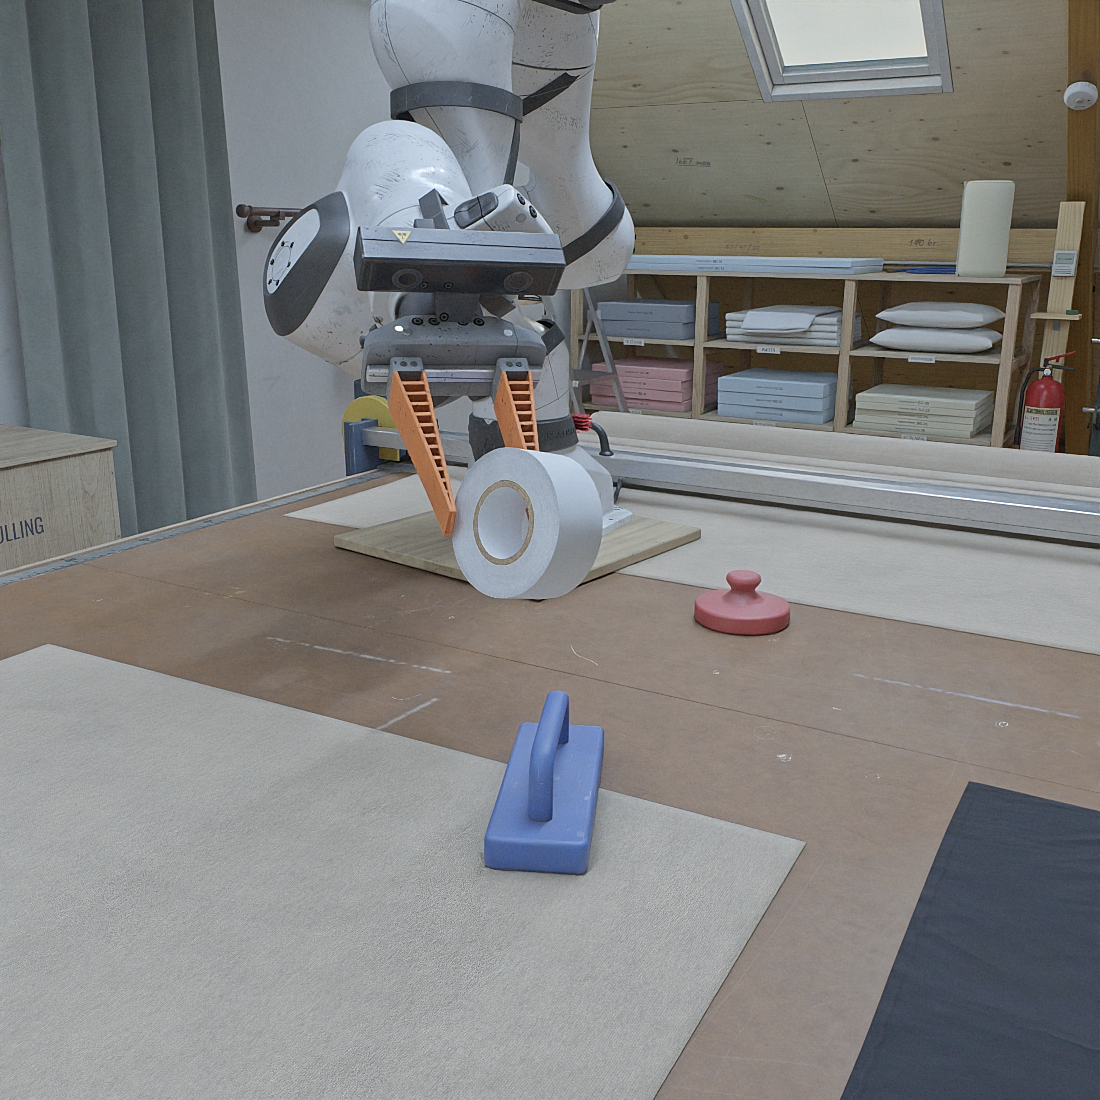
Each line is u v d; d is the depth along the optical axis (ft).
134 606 3.510
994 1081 1.554
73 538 8.044
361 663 3.058
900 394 15.865
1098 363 19.155
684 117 16.550
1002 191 14.500
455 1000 1.708
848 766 2.484
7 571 3.871
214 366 11.050
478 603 3.565
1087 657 3.144
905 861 2.107
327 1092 1.523
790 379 16.656
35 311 9.389
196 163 10.532
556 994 1.724
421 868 2.064
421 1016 1.671
